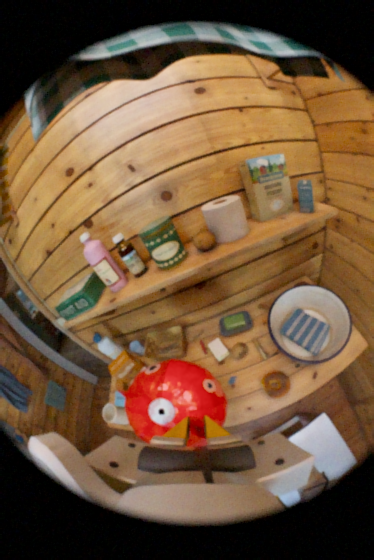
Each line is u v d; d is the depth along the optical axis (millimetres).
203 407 173
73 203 336
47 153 201
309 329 440
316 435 194
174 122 278
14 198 217
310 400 588
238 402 369
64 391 782
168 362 257
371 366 283
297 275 665
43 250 382
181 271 355
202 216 446
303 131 283
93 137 239
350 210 338
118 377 466
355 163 204
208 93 216
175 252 365
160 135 288
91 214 376
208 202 432
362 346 272
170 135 293
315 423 240
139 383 203
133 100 201
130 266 398
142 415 153
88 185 321
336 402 451
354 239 372
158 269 413
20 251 349
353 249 394
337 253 506
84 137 228
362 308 392
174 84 185
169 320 691
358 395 316
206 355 565
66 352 1957
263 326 567
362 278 374
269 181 336
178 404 171
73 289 409
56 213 332
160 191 384
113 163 307
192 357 580
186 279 570
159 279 367
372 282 319
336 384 555
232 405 368
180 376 215
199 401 178
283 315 540
